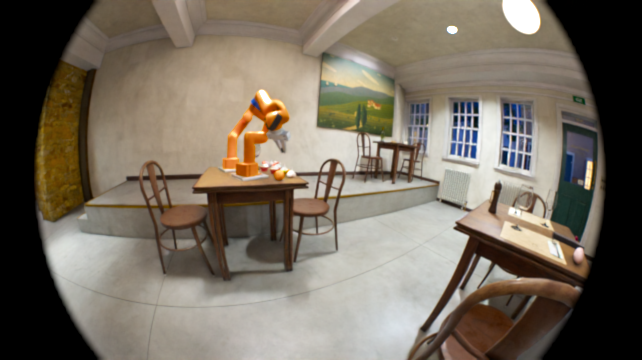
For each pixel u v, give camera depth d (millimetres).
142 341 278
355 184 2831
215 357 441
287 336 691
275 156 2923
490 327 252
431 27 1654
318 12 1820
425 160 3704
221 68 2174
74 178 818
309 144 3155
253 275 1160
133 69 1359
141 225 1127
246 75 2392
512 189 1758
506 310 506
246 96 2483
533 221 449
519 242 324
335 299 1010
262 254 1447
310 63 2809
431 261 1375
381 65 3413
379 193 2444
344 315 871
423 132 3792
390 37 2289
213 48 2004
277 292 1030
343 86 3159
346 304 965
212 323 649
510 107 1764
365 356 566
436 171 3440
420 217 2486
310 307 929
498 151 2071
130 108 1539
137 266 784
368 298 1012
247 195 1013
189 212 1089
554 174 973
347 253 1579
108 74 1041
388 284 1141
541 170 1243
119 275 581
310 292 1066
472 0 732
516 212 565
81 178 1008
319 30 2068
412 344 587
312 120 3081
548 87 778
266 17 1942
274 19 2021
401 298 979
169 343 384
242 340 603
